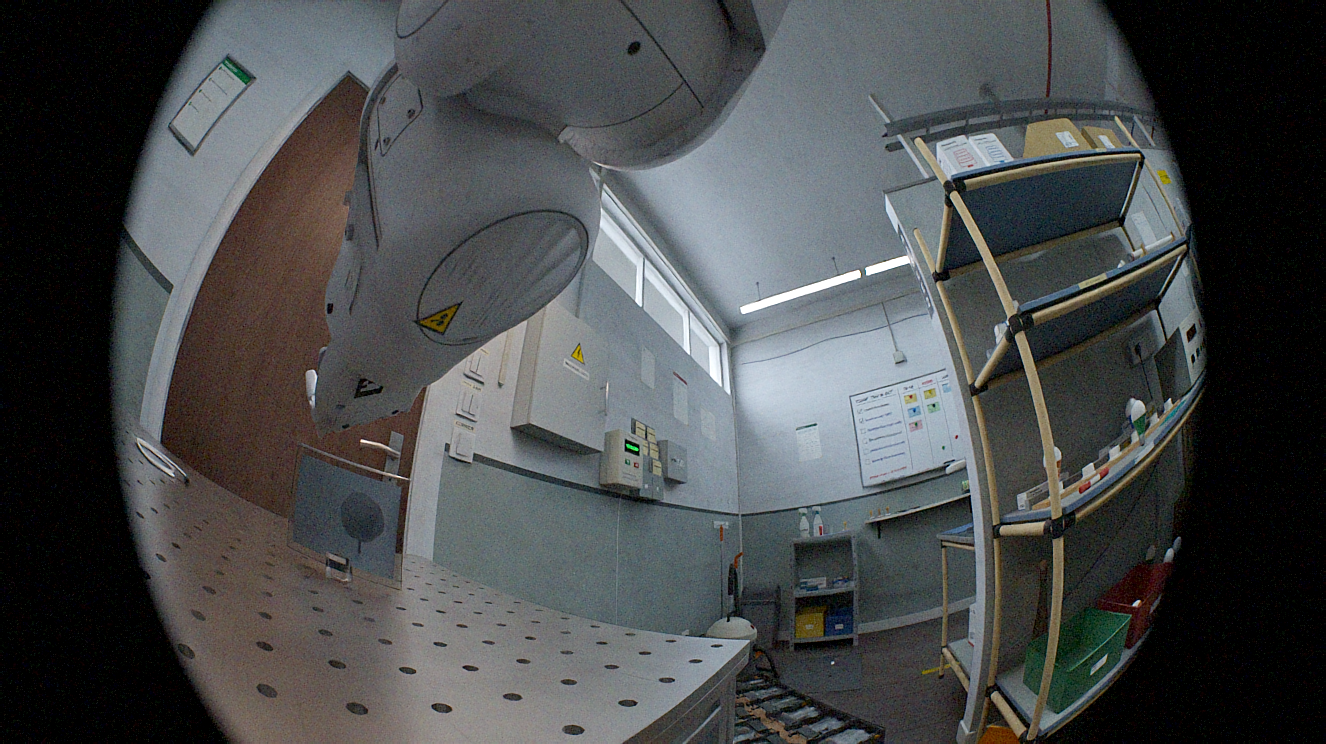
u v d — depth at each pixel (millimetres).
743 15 74
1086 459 458
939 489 2131
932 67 1211
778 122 1810
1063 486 407
